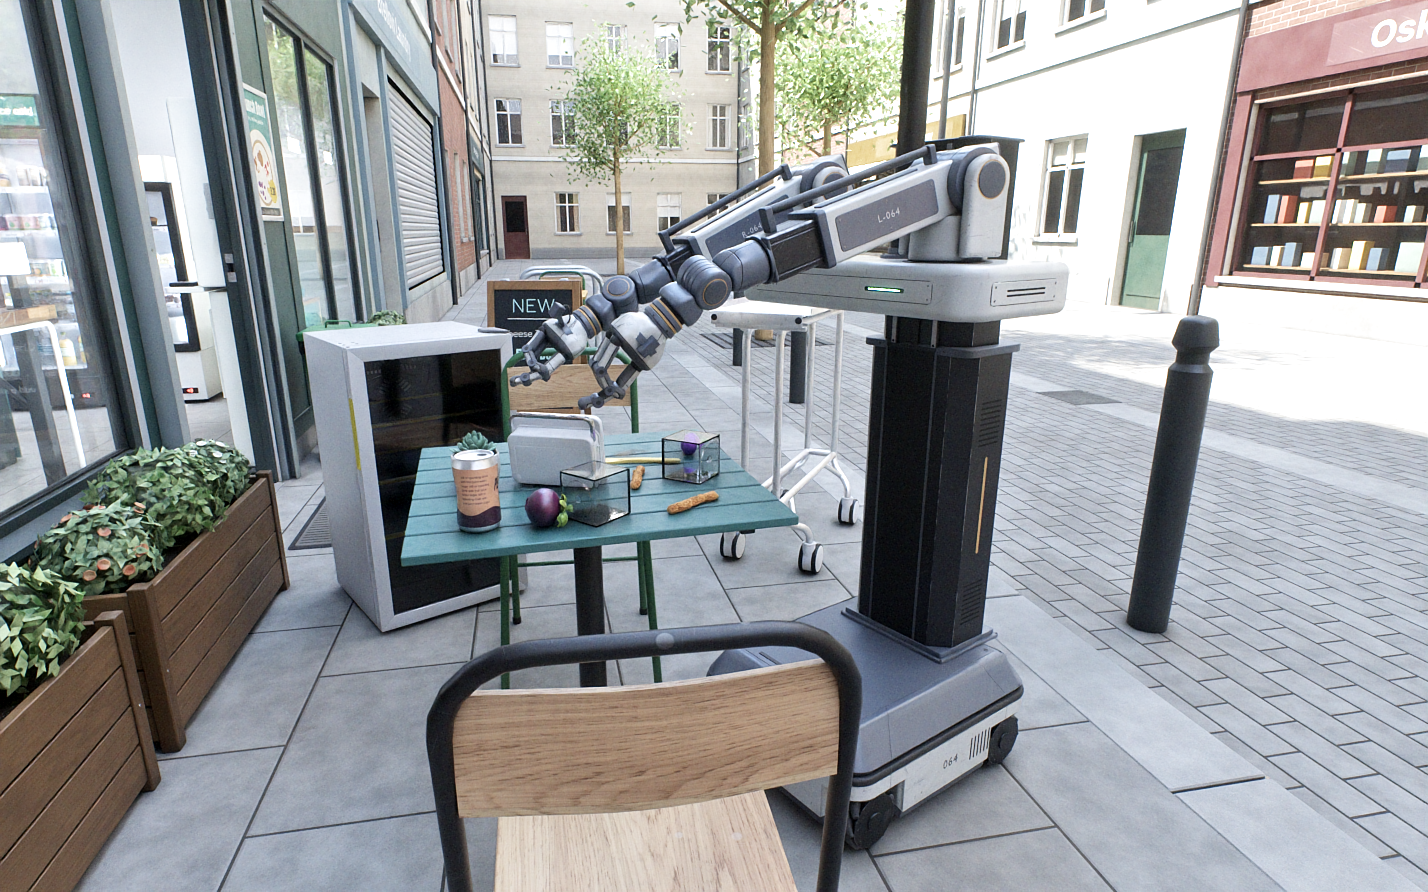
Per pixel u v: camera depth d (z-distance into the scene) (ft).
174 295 17.713
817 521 10.705
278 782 5.681
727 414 16.889
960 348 5.090
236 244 11.349
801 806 5.235
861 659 5.627
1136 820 5.289
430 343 7.375
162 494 6.548
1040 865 4.919
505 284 13.982
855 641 5.873
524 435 4.481
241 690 6.819
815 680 2.304
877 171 4.130
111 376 7.930
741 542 9.433
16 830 4.185
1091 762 5.864
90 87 7.587
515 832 3.158
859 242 4.053
